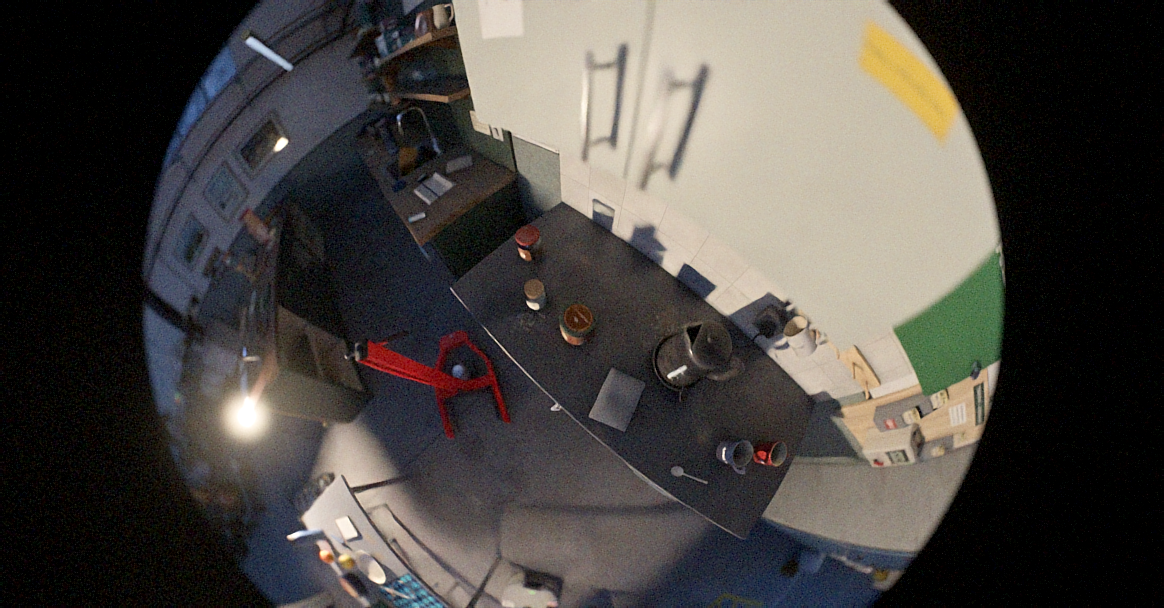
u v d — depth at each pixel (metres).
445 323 1.708
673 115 0.203
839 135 0.088
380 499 1.020
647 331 0.748
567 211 0.989
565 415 1.428
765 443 0.517
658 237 0.771
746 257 0.261
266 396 0.532
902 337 0.163
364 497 0.994
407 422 1.346
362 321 1.697
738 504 0.464
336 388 1.038
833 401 0.515
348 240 2.181
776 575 0.568
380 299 1.801
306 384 0.805
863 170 0.085
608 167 0.330
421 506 1.058
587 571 0.894
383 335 1.645
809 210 0.158
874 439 0.297
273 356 0.586
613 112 0.250
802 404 0.593
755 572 0.666
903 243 0.075
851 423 0.438
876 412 0.304
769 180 0.176
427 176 1.140
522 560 0.930
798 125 0.115
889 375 0.265
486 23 0.213
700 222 0.283
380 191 2.595
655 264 0.866
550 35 0.196
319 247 1.987
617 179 0.716
